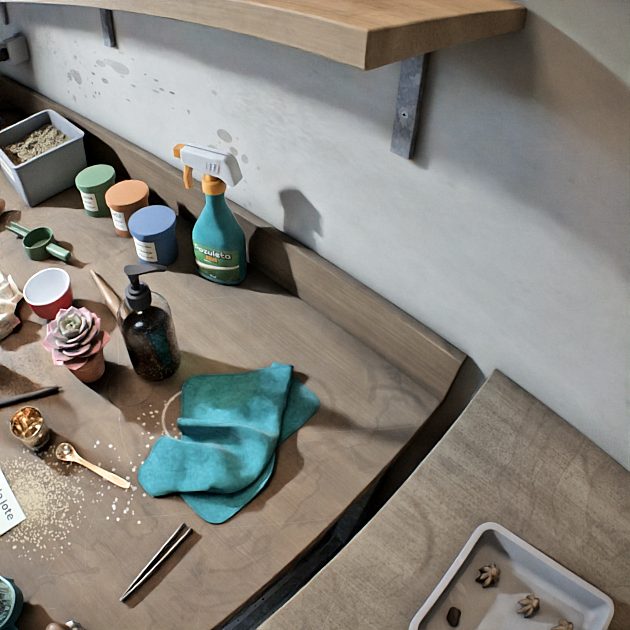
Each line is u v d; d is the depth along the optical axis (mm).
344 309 694
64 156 929
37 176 912
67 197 967
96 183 857
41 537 520
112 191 836
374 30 188
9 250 865
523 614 354
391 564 410
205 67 645
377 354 693
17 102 1305
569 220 382
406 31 203
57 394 658
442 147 452
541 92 334
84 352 610
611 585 354
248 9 226
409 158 480
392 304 634
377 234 595
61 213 931
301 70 527
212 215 699
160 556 513
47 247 825
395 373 672
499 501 441
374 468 581
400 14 211
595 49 268
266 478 567
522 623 348
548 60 309
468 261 508
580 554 387
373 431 615
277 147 639
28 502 549
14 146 1005
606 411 443
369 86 473
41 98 1140
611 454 459
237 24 238
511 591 373
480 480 459
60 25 882
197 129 750
